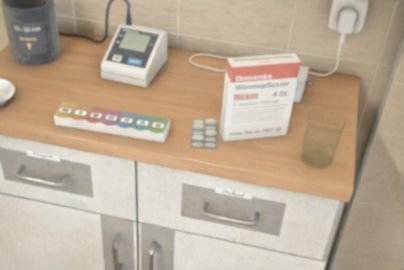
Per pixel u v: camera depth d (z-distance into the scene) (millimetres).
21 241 1343
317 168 1032
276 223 1102
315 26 1233
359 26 1166
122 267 1300
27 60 1250
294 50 1280
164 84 1224
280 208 1074
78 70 1253
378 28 1202
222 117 1071
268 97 1034
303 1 1204
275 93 1031
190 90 1210
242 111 1043
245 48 1307
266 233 1126
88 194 1181
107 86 1210
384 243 1491
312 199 1041
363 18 1154
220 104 1175
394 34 1202
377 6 1174
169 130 1101
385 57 1239
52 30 1233
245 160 1041
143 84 1205
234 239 1160
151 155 1054
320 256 1130
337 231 1599
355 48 1243
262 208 1085
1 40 1449
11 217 1294
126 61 1204
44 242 1324
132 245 1252
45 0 1252
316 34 1244
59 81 1217
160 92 1200
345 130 1122
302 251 1133
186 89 1213
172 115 1139
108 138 1075
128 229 1221
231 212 1112
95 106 1152
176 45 1346
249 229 1130
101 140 1070
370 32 1212
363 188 1393
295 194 1043
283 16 1236
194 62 1298
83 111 1097
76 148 1089
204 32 1306
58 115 1085
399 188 1367
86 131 1089
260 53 1305
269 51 1297
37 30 1207
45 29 1217
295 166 1034
